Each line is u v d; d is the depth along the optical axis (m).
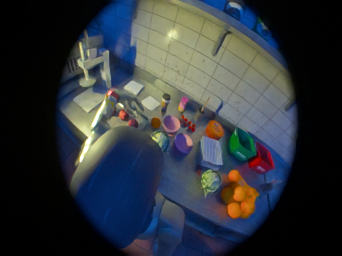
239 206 0.453
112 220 0.074
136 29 0.743
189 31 0.636
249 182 0.655
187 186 0.517
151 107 0.777
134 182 0.096
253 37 0.340
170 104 0.876
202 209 0.467
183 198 0.474
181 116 0.802
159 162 0.140
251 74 0.629
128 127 0.151
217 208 0.489
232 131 0.908
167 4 0.581
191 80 0.827
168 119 0.727
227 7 0.368
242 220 0.478
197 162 0.626
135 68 0.932
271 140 0.810
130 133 0.134
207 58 0.692
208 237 1.059
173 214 0.246
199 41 0.650
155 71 0.900
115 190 0.083
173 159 0.586
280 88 0.584
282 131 0.724
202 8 0.354
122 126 0.150
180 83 0.877
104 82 0.673
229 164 0.698
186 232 1.040
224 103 0.822
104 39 0.888
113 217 0.075
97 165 0.088
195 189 0.520
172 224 0.224
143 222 0.100
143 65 0.909
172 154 0.603
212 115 0.902
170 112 0.815
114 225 0.075
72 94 0.590
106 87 0.695
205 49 0.664
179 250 0.908
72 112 0.520
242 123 0.848
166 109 0.821
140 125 0.643
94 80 0.554
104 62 0.578
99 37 0.720
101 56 0.536
